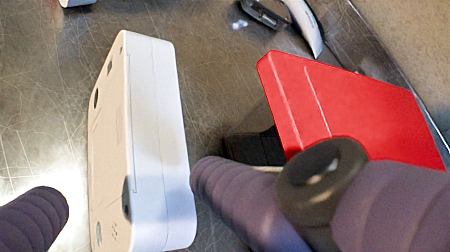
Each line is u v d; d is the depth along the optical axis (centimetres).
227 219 5.0
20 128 13.9
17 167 13.0
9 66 14.7
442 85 35.4
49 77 16.0
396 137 20.0
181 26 24.7
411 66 36.9
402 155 19.3
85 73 17.6
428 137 26.0
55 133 14.9
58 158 14.5
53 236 5.4
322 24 40.2
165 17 24.1
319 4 39.0
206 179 6.6
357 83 19.6
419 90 37.7
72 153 15.1
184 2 26.5
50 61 16.4
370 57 38.4
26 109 14.4
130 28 21.3
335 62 40.7
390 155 18.0
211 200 6.0
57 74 16.4
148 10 23.3
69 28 18.1
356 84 19.4
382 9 35.7
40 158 13.9
